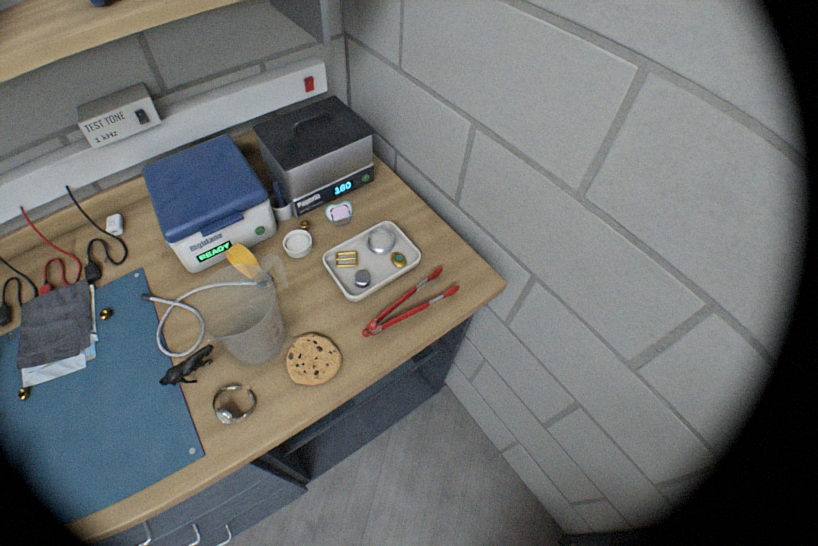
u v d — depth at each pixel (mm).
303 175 773
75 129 735
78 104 709
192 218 679
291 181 769
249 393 596
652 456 624
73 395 590
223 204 699
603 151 499
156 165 778
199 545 889
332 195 863
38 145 708
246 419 576
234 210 708
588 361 691
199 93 844
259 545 1096
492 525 1118
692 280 451
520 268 761
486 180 735
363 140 807
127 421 567
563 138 546
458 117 727
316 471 1163
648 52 392
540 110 560
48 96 667
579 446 826
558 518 1077
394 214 848
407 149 941
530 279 749
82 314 681
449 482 1214
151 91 780
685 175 412
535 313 777
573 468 887
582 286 632
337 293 721
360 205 868
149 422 567
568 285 661
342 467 1258
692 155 397
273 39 861
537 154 601
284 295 722
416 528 1126
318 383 607
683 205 428
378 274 742
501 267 815
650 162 445
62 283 745
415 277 740
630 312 562
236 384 613
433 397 1409
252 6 788
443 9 636
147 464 525
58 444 534
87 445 538
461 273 743
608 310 601
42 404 576
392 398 1314
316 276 747
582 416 774
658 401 572
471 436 1311
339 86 1051
